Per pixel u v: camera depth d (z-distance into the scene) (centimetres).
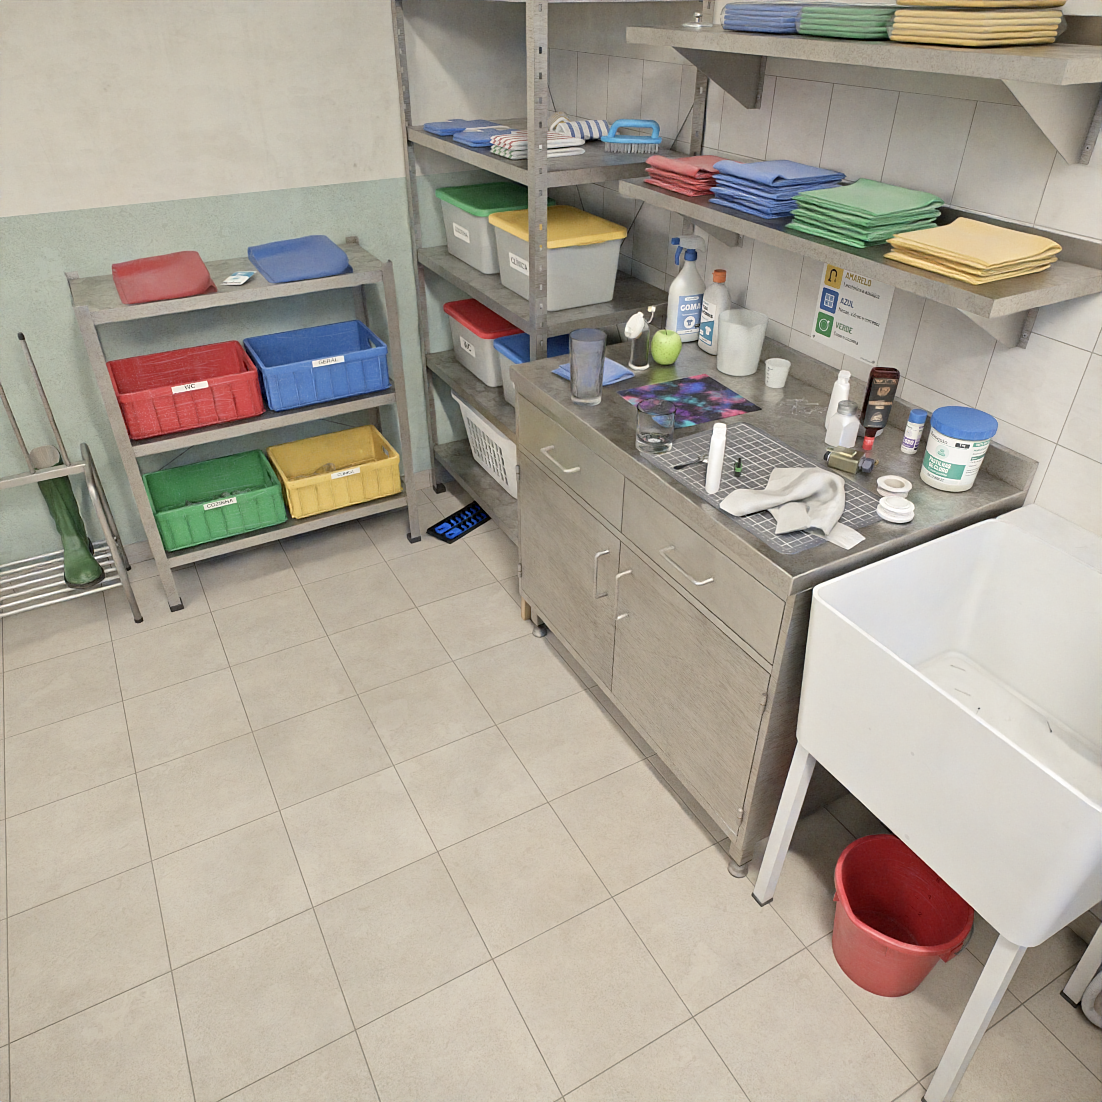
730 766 176.4
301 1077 158.7
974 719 115.8
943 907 171.6
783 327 211.4
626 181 203.1
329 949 179.6
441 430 333.0
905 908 181.1
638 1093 156.4
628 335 208.8
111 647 260.8
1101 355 145.6
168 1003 170.1
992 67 119.0
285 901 188.9
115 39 223.0
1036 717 158.1
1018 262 136.3
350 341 291.5
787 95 190.3
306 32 243.3
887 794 138.0
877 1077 158.7
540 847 200.7
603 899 189.4
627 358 220.0
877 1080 158.2
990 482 165.8
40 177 230.0
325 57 248.8
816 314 200.1
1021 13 126.7
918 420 171.3
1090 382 148.4
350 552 304.0
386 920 185.1
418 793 214.0
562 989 172.5
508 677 249.6
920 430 172.7
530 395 209.5
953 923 167.0
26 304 243.3
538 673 251.0
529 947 180.0
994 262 132.9
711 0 200.1
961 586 163.6
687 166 187.8
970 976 174.7
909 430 173.4
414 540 308.2
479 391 280.7
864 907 185.4
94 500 244.3
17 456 262.5
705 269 231.8
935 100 159.4
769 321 215.2
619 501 187.3
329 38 246.8
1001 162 151.6
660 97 228.7
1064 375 152.1
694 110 212.5
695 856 198.6
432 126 252.1
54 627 268.8
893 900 182.4
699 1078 158.5
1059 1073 159.3
